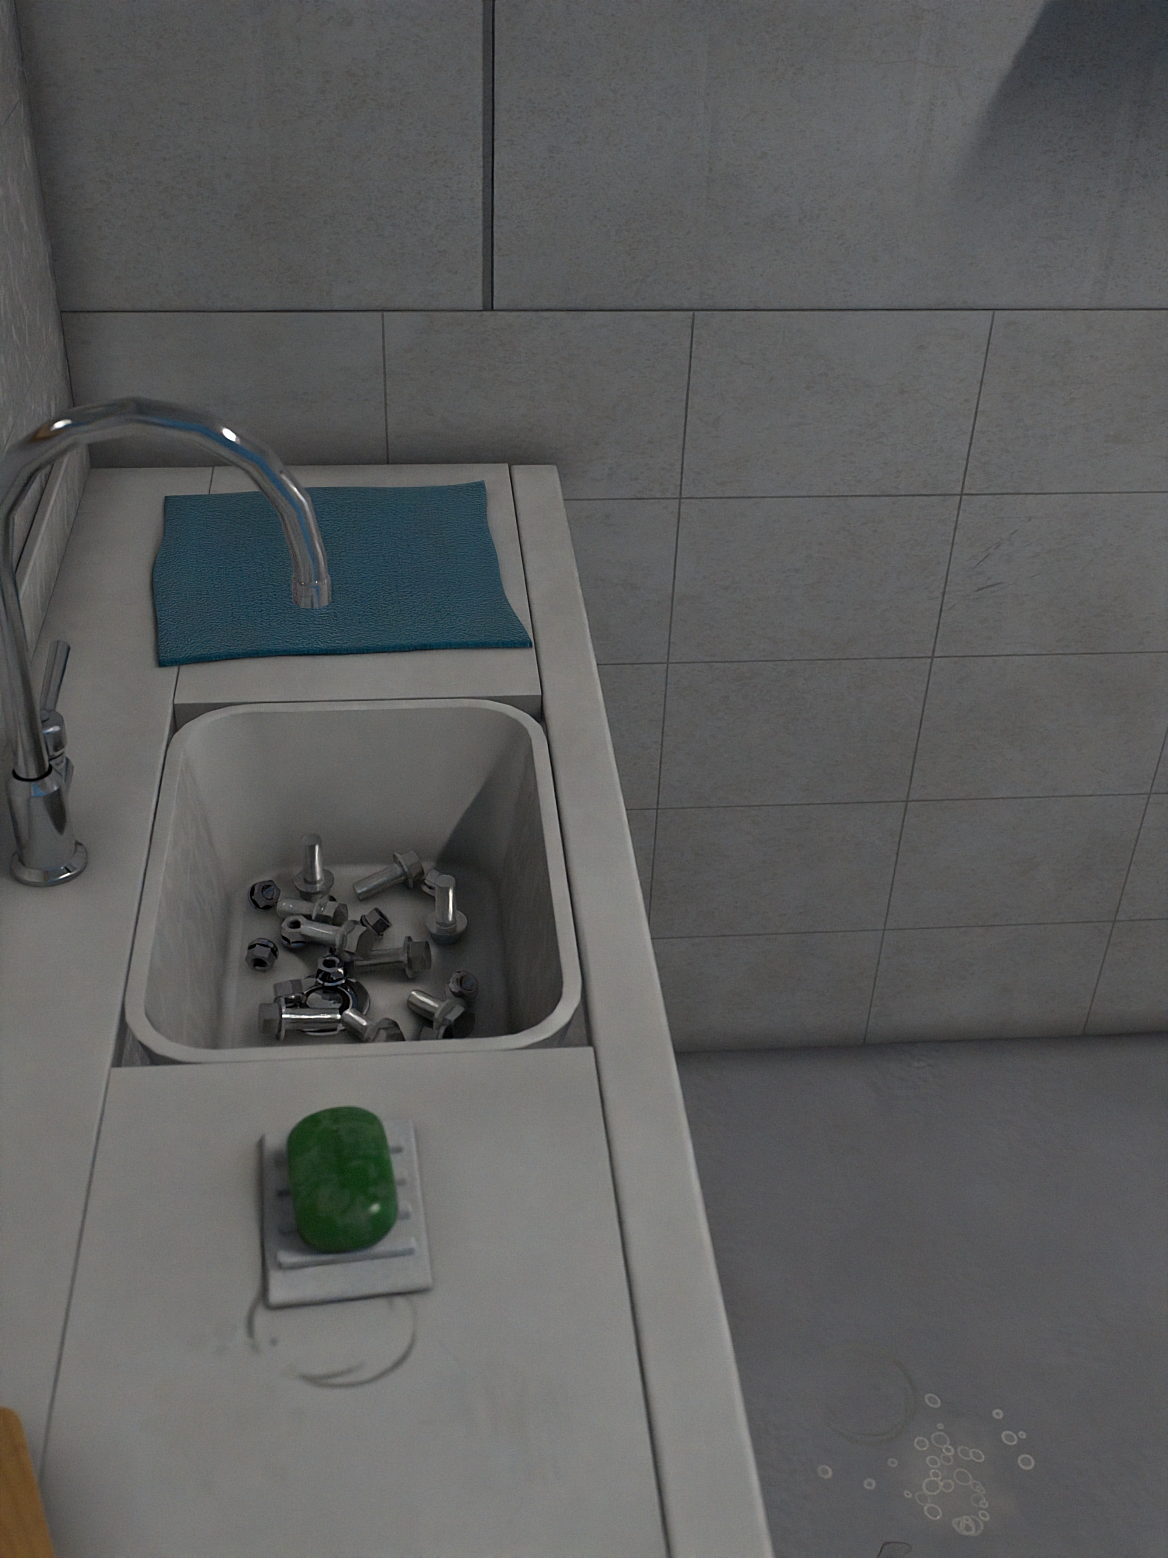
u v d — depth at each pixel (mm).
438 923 1336
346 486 1674
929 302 1695
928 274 1679
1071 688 1979
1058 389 1760
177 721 1364
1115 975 2254
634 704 1934
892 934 2174
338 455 1726
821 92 1569
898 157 1610
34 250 1509
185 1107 1007
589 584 1839
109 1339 876
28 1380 855
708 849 2066
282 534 1581
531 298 1654
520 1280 914
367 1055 1048
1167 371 1760
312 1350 874
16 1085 1016
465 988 1292
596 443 1745
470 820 1402
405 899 1387
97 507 1621
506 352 1680
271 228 1592
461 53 1519
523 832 1313
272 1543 790
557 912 1163
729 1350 884
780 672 1928
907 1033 2280
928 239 1658
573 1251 931
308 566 1061
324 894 1378
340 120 1542
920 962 2207
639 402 1724
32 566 1408
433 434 1722
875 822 2066
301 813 1390
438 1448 832
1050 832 2102
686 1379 868
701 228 1631
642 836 2044
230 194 1571
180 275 1609
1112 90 1593
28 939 1122
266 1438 833
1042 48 1565
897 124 1592
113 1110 1003
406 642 1431
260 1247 926
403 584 1513
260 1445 830
